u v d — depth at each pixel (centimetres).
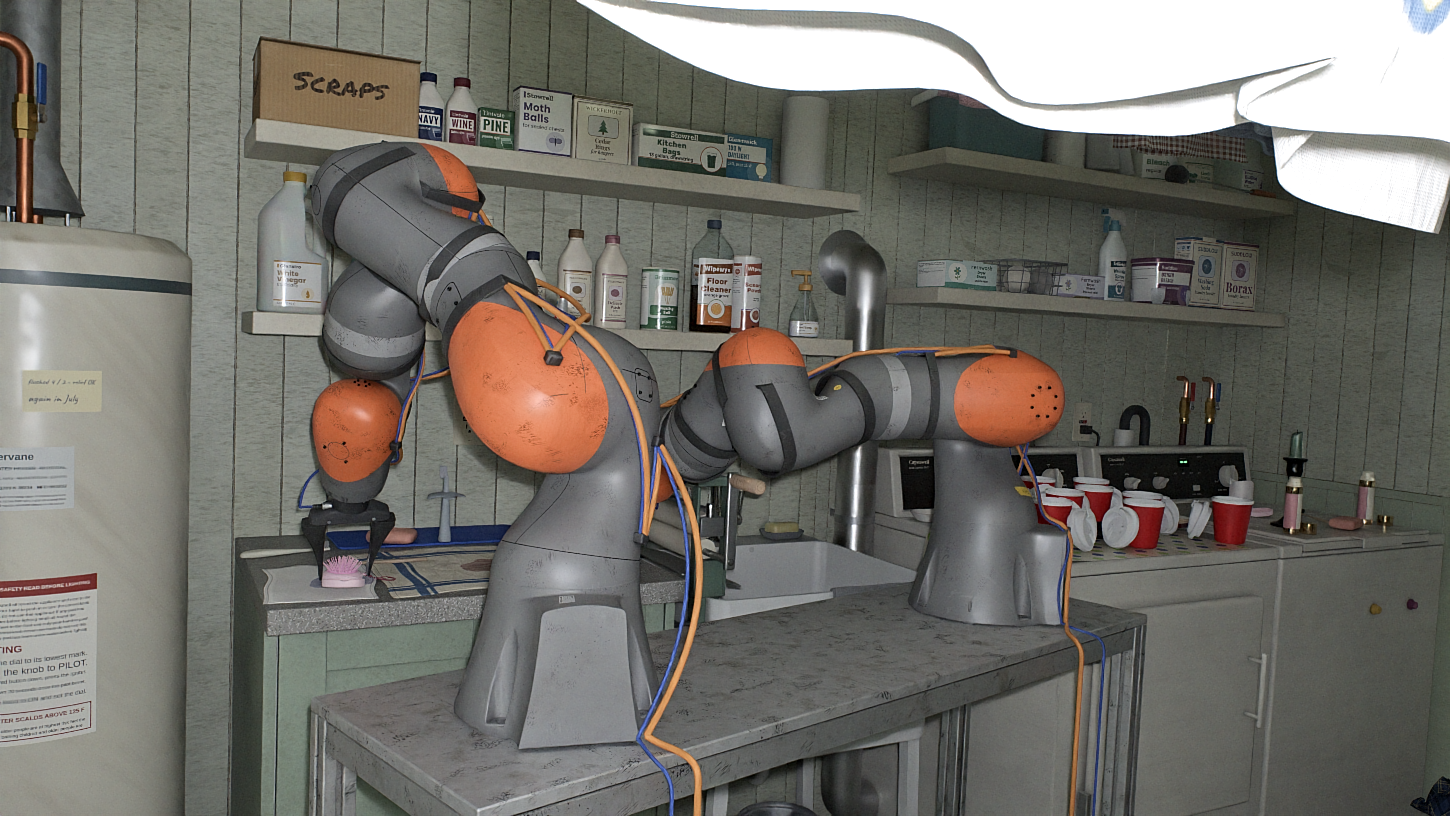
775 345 162.4
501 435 114.3
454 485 238.3
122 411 163.3
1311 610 266.1
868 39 29.5
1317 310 326.1
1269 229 340.1
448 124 219.1
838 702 132.8
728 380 162.9
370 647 175.1
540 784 104.8
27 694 156.7
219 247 212.8
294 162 216.5
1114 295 311.1
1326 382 323.2
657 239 256.8
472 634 182.9
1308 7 28.4
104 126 202.2
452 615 176.9
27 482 154.7
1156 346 339.9
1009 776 240.0
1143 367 337.8
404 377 168.5
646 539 124.2
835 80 29.5
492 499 242.6
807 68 29.3
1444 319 294.2
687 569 118.4
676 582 195.9
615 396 118.5
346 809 126.3
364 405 158.2
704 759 117.8
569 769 108.7
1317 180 42.6
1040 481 283.5
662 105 254.9
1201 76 29.2
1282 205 326.4
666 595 195.2
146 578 169.2
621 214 252.1
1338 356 320.0
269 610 163.9
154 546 170.4
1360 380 314.2
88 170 201.5
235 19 211.2
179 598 178.6
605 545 120.7
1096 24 31.1
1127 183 295.1
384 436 161.5
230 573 218.2
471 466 239.8
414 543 217.0
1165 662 237.2
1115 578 232.7
